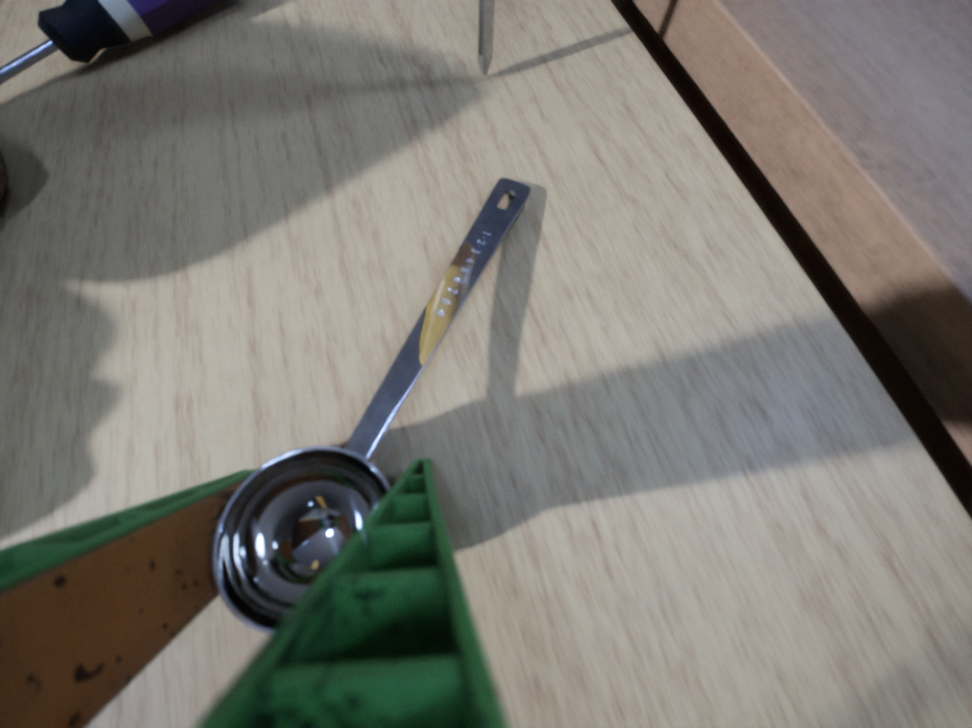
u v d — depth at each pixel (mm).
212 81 168
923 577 107
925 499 115
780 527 111
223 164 151
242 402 118
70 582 53
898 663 99
